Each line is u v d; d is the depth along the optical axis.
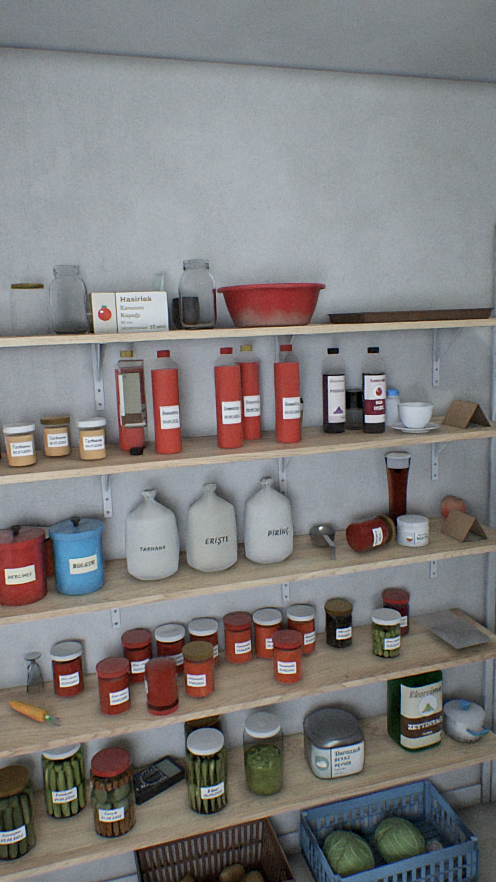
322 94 1.946
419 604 2.316
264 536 1.871
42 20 1.555
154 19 1.570
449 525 2.099
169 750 2.129
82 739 1.713
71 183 1.790
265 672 1.982
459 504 2.202
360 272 2.065
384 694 2.332
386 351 2.132
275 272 1.988
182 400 1.967
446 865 2.233
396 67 1.931
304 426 2.091
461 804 2.493
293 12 1.560
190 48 1.744
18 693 1.917
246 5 1.517
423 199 2.088
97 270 1.843
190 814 1.900
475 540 2.022
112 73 1.777
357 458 2.161
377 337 2.115
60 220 1.796
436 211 2.107
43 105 1.742
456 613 2.325
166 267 1.895
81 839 1.822
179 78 1.827
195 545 1.832
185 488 2.011
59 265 1.813
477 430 1.929
